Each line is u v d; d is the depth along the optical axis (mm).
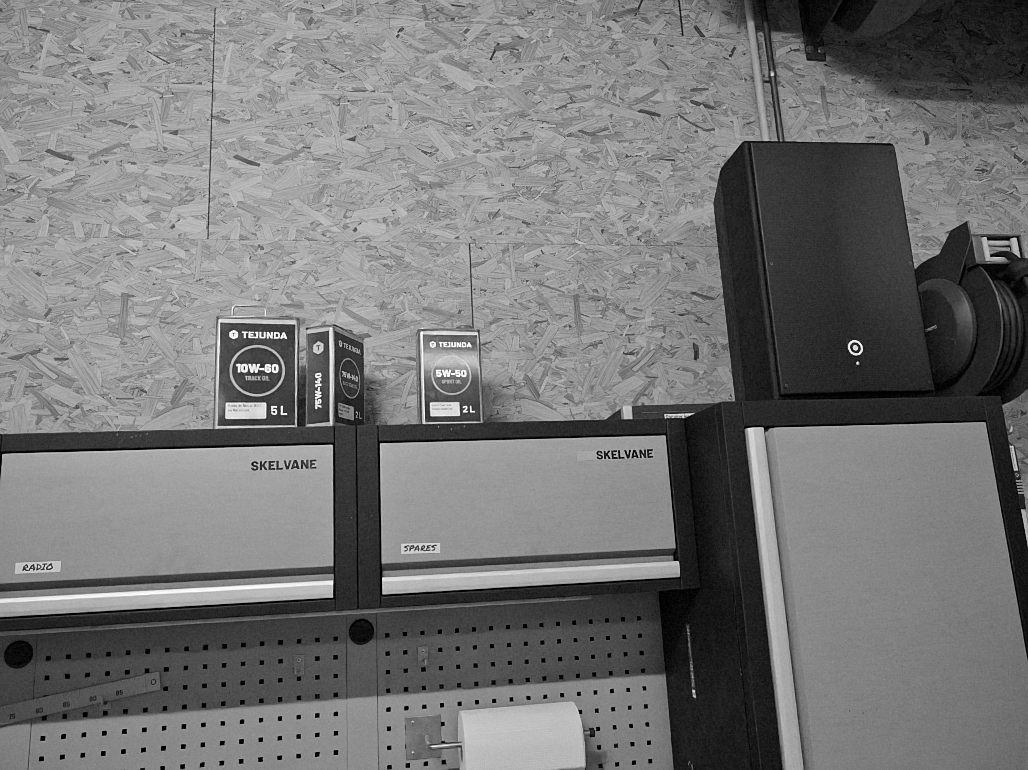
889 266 1669
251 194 1907
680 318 2018
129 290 1813
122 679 1610
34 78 1883
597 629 1784
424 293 1923
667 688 1776
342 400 1623
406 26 2071
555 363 1939
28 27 1907
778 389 1592
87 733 1580
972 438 1554
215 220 1879
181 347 1804
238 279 1858
